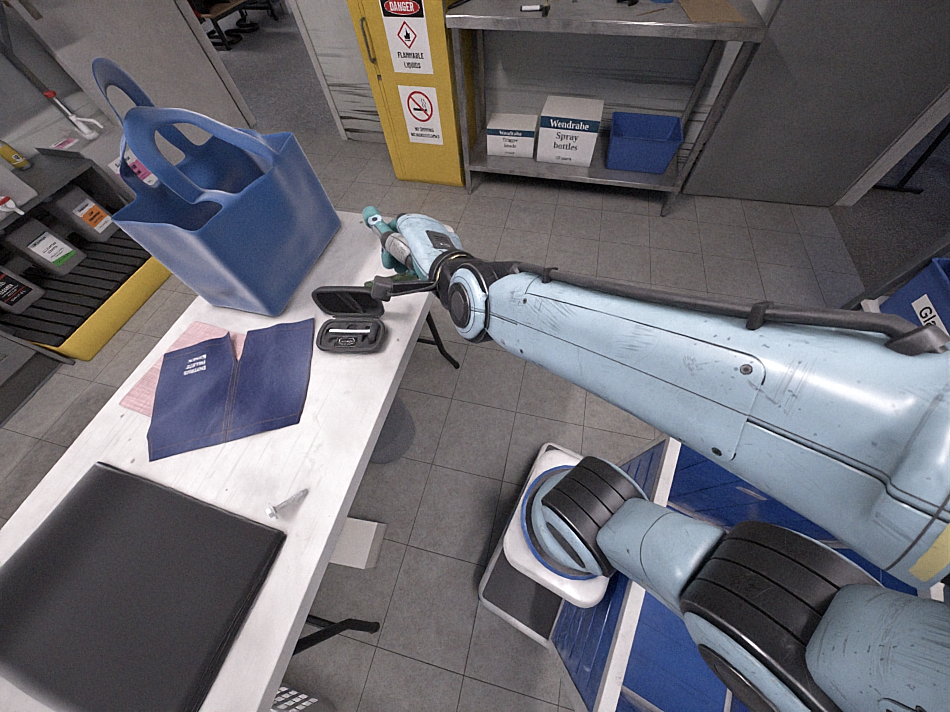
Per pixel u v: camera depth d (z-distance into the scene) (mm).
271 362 718
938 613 156
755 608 219
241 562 531
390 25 1578
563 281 221
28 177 1616
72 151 1662
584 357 197
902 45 1408
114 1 1810
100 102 1825
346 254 907
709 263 1846
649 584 326
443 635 1056
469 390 1494
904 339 99
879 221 1985
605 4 1453
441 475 1309
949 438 84
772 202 2102
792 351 118
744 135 1815
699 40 1713
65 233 1898
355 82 2267
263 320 798
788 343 121
